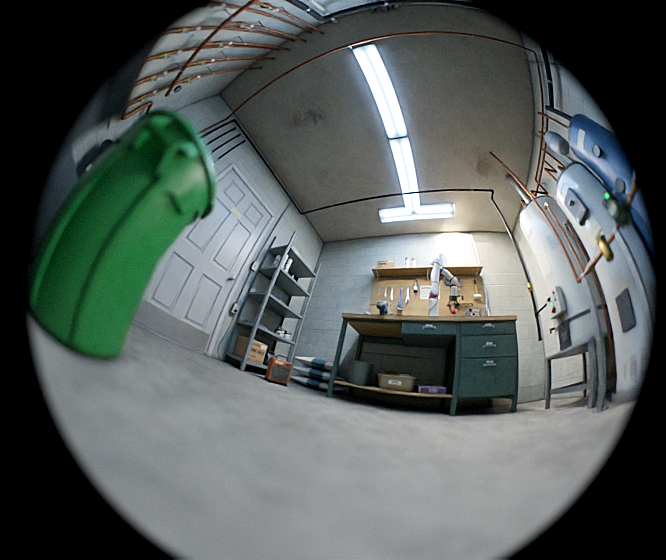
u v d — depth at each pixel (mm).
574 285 522
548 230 777
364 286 2816
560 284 662
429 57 565
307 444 398
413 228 2861
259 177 2091
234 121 1415
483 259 2196
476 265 2208
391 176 2126
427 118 1266
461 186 1896
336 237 3520
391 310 2422
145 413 159
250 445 288
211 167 418
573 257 541
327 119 1545
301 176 2391
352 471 278
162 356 604
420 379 1842
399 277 2650
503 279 1920
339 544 59
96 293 145
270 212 2343
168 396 298
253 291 2154
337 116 1496
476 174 1643
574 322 484
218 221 1637
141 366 335
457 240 2540
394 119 1351
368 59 742
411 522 94
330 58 797
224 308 1746
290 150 1997
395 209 2565
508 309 1718
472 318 1337
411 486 206
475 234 2444
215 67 459
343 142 1814
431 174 1915
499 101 655
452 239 2588
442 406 1527
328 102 1334
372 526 96
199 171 386
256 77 954
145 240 293
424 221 2662
